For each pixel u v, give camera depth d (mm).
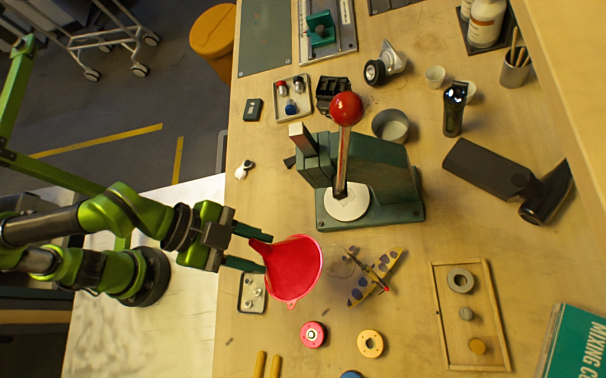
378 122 788
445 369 580
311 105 898
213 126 2220
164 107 2453
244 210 854
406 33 875
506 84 723
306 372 671
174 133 2322
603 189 149
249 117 934
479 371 578
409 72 831
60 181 845
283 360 694
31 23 2451
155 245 1052
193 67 2499
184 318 929
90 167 2501
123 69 2796
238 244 826
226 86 2310
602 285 562
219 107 2262
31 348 2088
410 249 686
